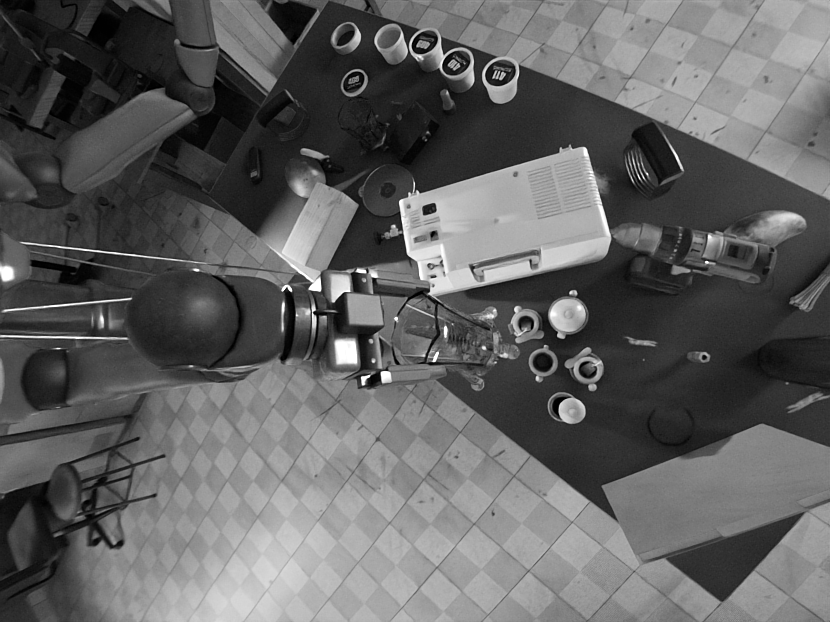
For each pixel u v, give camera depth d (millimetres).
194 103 685
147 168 1207
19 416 476
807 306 546
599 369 630
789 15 1237
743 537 556
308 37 995
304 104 971
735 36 1298
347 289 299
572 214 577
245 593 1833
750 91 1267
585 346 676
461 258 634
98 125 624
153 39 1279
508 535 1420
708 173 628
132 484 2217
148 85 1118
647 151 559
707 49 1330
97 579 2277
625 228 480
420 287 367
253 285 252
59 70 999
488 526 1451
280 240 949
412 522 1561
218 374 479
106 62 1286
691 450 598
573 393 675
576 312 610
